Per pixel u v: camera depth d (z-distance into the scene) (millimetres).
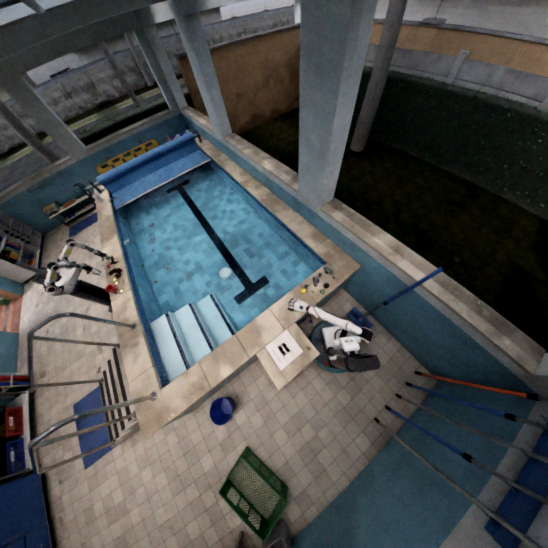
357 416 1950
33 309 3191
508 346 1137
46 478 1833
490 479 897
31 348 1275
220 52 4087
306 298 1888
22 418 2091
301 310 1602
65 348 2722
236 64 4450
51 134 3353
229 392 2215
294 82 5679
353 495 1509
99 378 2440
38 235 4253
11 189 3445
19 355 2727
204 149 3822
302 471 1758
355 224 1836
